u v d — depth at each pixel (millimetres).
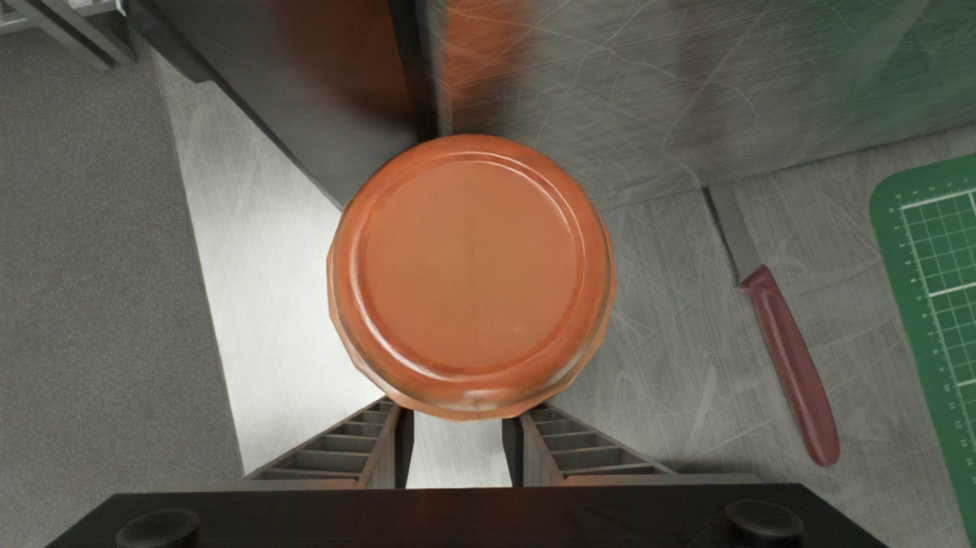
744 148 228
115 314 1194
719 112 168
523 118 133
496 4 83
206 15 70
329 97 99
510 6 85
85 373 1183
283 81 90
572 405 307
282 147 120
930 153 323
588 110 138
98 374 1183
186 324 1196
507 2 83
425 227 116
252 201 313
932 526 306
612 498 56
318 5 73
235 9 70
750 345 312
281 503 55
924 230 317
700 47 117
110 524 51
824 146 269
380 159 136
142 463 1170
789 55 135
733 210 311
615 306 312
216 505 54
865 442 309
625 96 135
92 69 1237
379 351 111
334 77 92
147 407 1180
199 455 1174
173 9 67
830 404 310
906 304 313
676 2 96
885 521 306
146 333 1193
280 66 85
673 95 143
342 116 108
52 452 1169
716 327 312
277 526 50
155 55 320
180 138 315
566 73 114
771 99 168
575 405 307
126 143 1225
